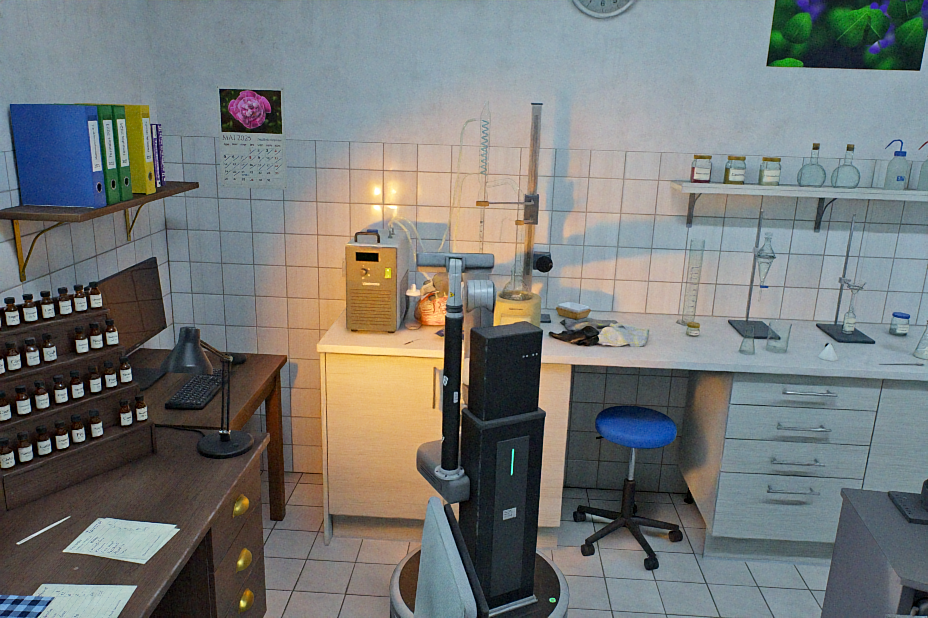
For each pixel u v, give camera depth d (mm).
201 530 1875
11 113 2262
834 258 3262
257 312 3478
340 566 2969
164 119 3262
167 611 2102
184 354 1971
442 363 2854
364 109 3203
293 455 3669
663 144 3173
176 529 1871
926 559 1672
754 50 3052
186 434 2388
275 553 3040
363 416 2933
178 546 1803
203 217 3371
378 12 3094
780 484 2911
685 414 3469
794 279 3296
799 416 2831
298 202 3328
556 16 3060
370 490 3019
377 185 3288
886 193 2962
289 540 3131
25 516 1908
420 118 3200
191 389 2695
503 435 2168
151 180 2692
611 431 2970
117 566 1721
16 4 2295
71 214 2212
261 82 3196
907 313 3309
